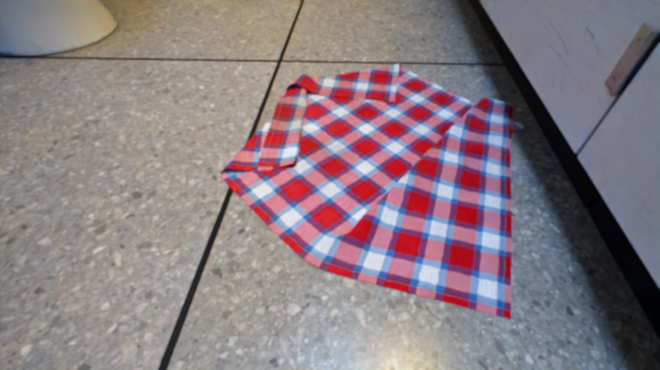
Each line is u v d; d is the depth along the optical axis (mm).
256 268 313
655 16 215
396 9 770
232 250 325
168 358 259
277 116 459
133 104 482
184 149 421
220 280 304
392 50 628
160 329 273
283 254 324
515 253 335
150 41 616
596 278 319
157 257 317
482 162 419
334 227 345
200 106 484
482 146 432
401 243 336
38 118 452
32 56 564
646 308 295
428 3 804
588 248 342
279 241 334
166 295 292
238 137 440
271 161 406
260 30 666
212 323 278
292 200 368
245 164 398
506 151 437
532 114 502
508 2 446
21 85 504
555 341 278
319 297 296
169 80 529
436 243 338
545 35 351
